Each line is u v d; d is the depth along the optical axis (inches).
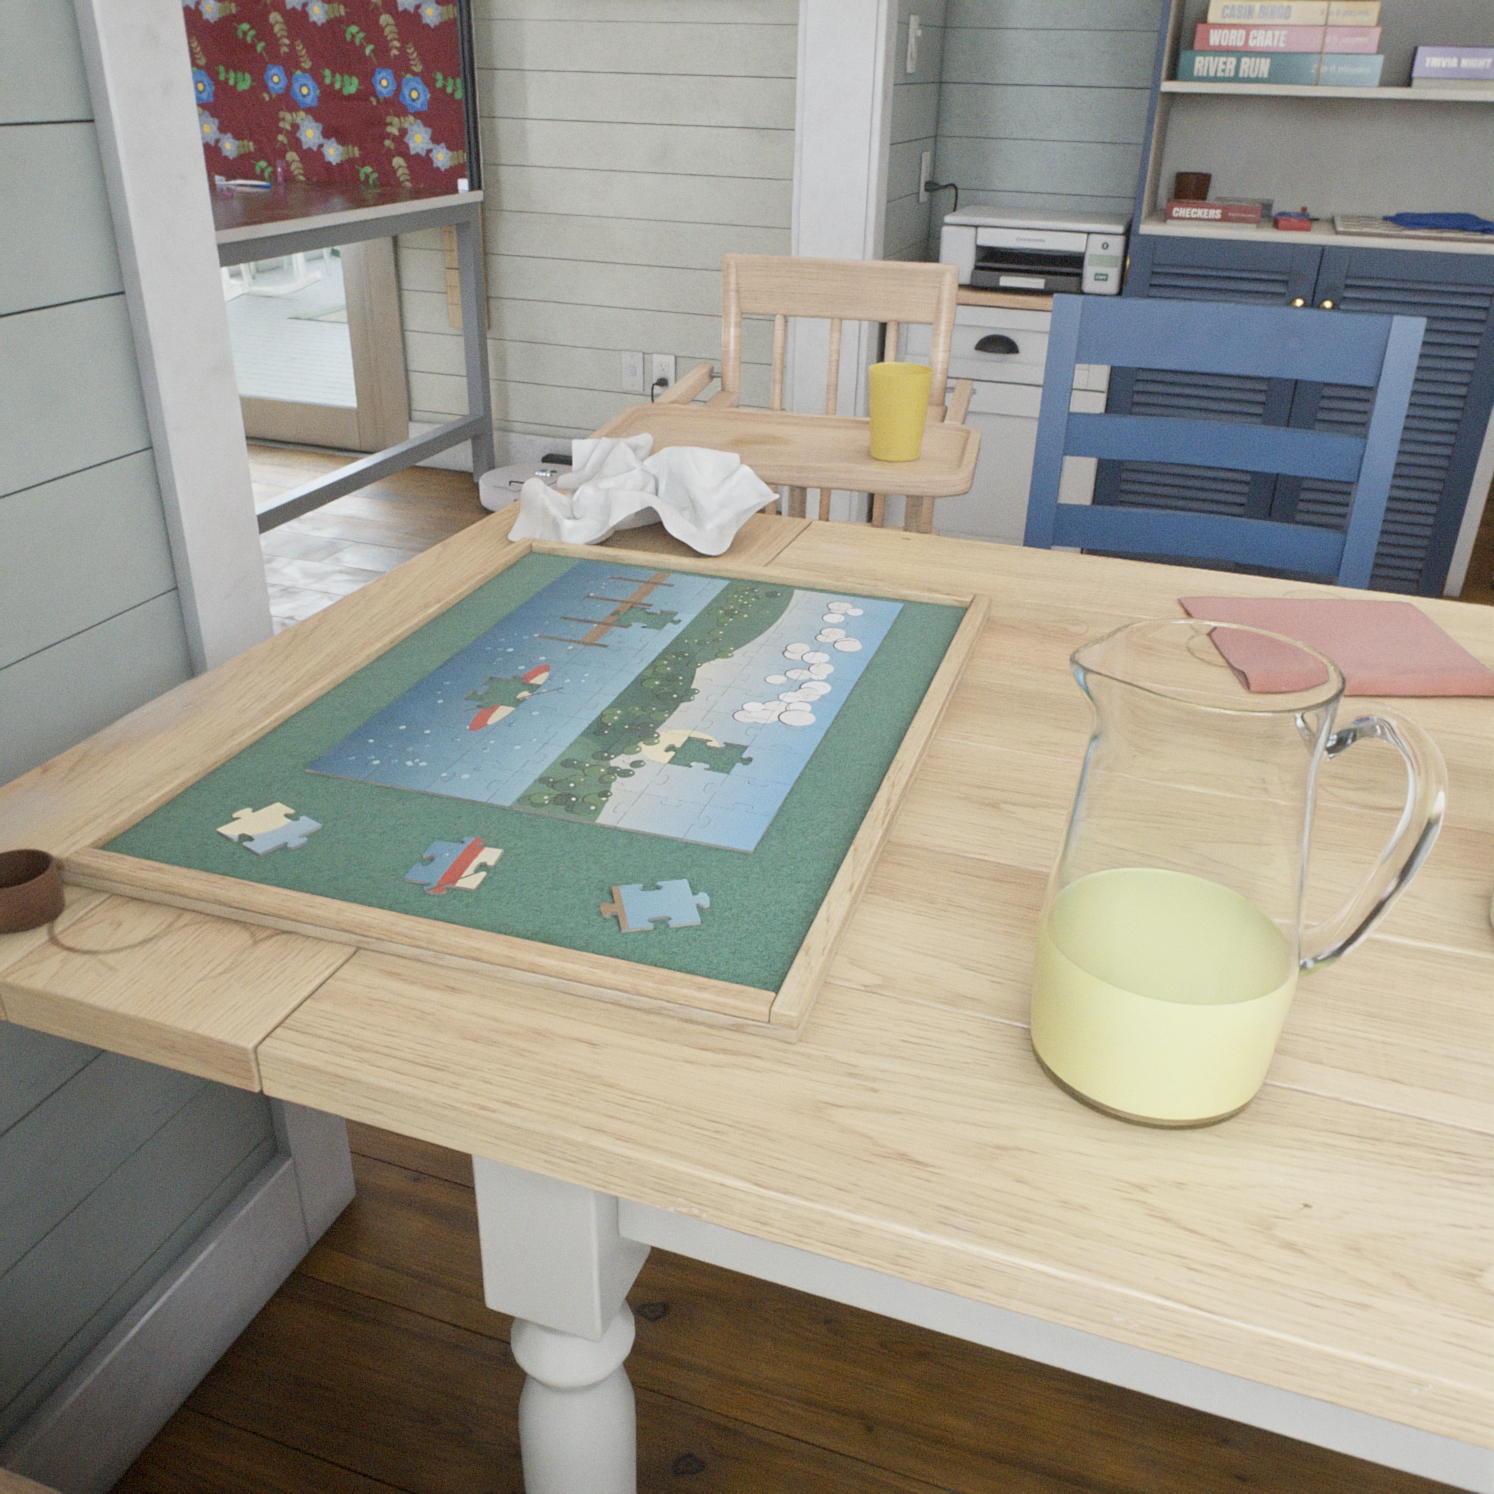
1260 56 112.33
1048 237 122.27
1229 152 126.76
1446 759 38.20
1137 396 123.83
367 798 34.17
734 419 68.60
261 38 150.96
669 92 143.08
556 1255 28.74
